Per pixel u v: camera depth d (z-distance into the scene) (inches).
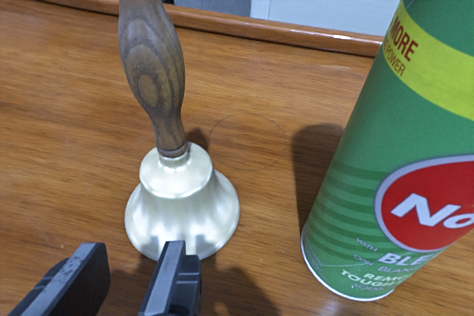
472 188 4.20
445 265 8.61
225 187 9.22
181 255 4.45
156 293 3.64
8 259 8.34
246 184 10.00
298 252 8.66
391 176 4.69
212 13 15.01
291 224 9.17
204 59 14.19
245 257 8.51
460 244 9.01
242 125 11.66
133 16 4.53
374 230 5.63
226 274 8.22
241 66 13.96
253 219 9.23
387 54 4.18
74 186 9.76
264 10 23.68
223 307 7.73
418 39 3.61
